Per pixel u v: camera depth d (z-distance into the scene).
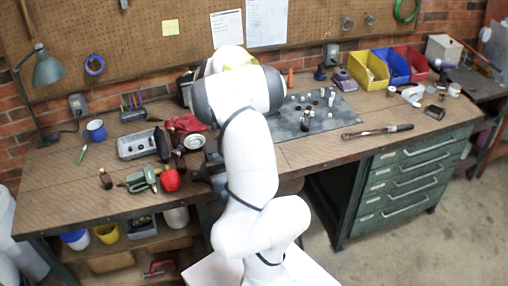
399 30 1.948
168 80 1.739
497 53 1.937
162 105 1.753
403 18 1.897
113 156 1.474
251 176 0.715
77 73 1.514
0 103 1.466
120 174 1.390
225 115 0.725
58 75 1.186
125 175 1.385
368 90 1.796
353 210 1.816
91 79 1.561
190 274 1.093
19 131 1.605
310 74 1.939
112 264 1.699
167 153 1.398
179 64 1.670
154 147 1.452
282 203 0.828
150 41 1.547
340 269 1.980
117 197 1.296
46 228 1.173
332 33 1.828
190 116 1.594
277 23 1.691
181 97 1.654
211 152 1.332
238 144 0.691
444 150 1.718
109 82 1.601
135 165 1.429
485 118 2.104
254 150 0.696
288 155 1.451
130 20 1.448
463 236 2.067
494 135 2.132
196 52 1.662
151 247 1.790
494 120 2.086
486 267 1.858
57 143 1.554
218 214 2.333
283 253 0.871
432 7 1.935
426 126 1.570
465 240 2.041
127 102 1.739
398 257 2.007
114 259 1.678
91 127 1.559
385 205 1.861
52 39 1.364
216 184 1.174
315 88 1.829
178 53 1.634
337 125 1.584
